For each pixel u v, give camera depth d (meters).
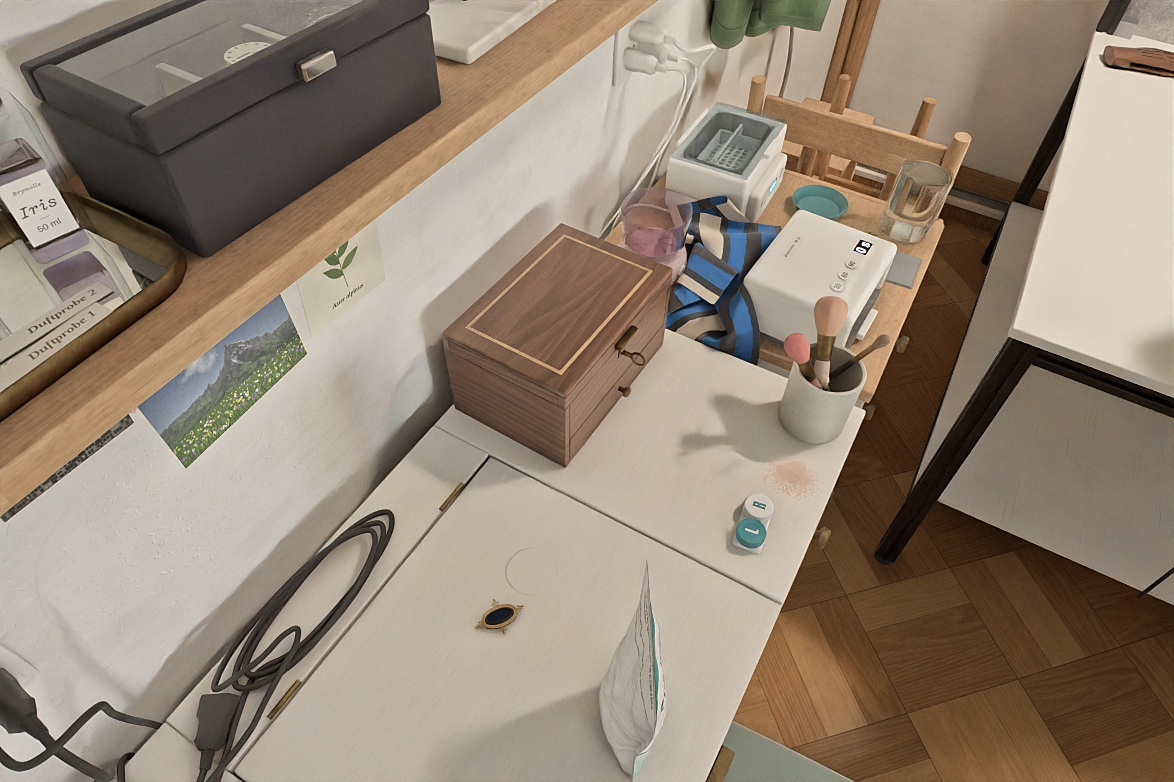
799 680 1.456
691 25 1.213
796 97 2.085
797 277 0.970
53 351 0.346
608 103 1.061
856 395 0.841
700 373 0.972
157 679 0.701
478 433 0.901
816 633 1.520
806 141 1.311
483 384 0.847
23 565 0.526
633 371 0.938
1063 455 1.539
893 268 1.117
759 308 0.987
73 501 0.542
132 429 0.564
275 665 0.704
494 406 0.866
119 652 0.643
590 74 0.980
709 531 0.819
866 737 1.388
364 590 0.765
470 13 0.579
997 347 1.743
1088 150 1.419
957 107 2.255
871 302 1.055
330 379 0.755
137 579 0.629
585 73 0.967
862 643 1.507
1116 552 1.391
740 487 0.857
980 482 1.491
